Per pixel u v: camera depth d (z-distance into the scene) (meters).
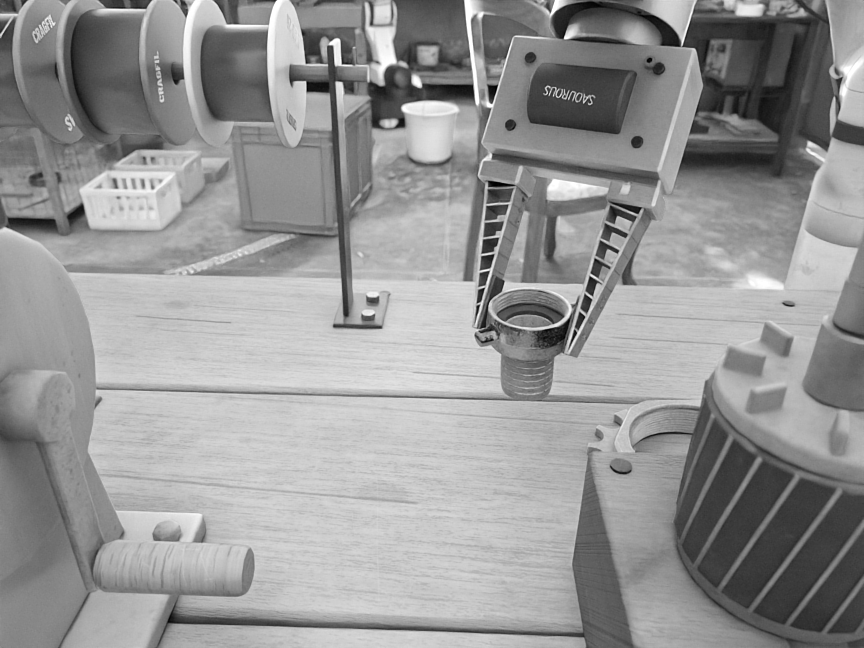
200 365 0.544
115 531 0.364
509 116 0.396
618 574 0.275
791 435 0.220
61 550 0.313
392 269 2.543
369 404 0.501
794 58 3.944
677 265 2.592
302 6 3.323
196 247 2.703
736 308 0.632
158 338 0.579
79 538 0.293
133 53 0.485
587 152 0.373
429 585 0.364
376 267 2.557
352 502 0.416
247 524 0.400
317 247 2.712
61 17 0.482
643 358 0.557
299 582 0.365
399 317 0.613
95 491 0.342
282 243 2.743
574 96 0.365
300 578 0.367
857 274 0.218
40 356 0.287
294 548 0.385
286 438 0.467
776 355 0.262
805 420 0.227
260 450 0.456
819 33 3.688
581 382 0.527
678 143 0.376
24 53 0.485
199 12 0.490
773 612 0.243
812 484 0.216
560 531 0.397
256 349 0.565
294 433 0.472
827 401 0.233
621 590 0.269
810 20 3.164
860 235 0.680
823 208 0.697
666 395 0.513
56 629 0.311
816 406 0.234
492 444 0.463
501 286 0.412
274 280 0.675
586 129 0.374
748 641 0.248
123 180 3.115
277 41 0.481
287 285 0.665
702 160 3.769
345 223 0.574
